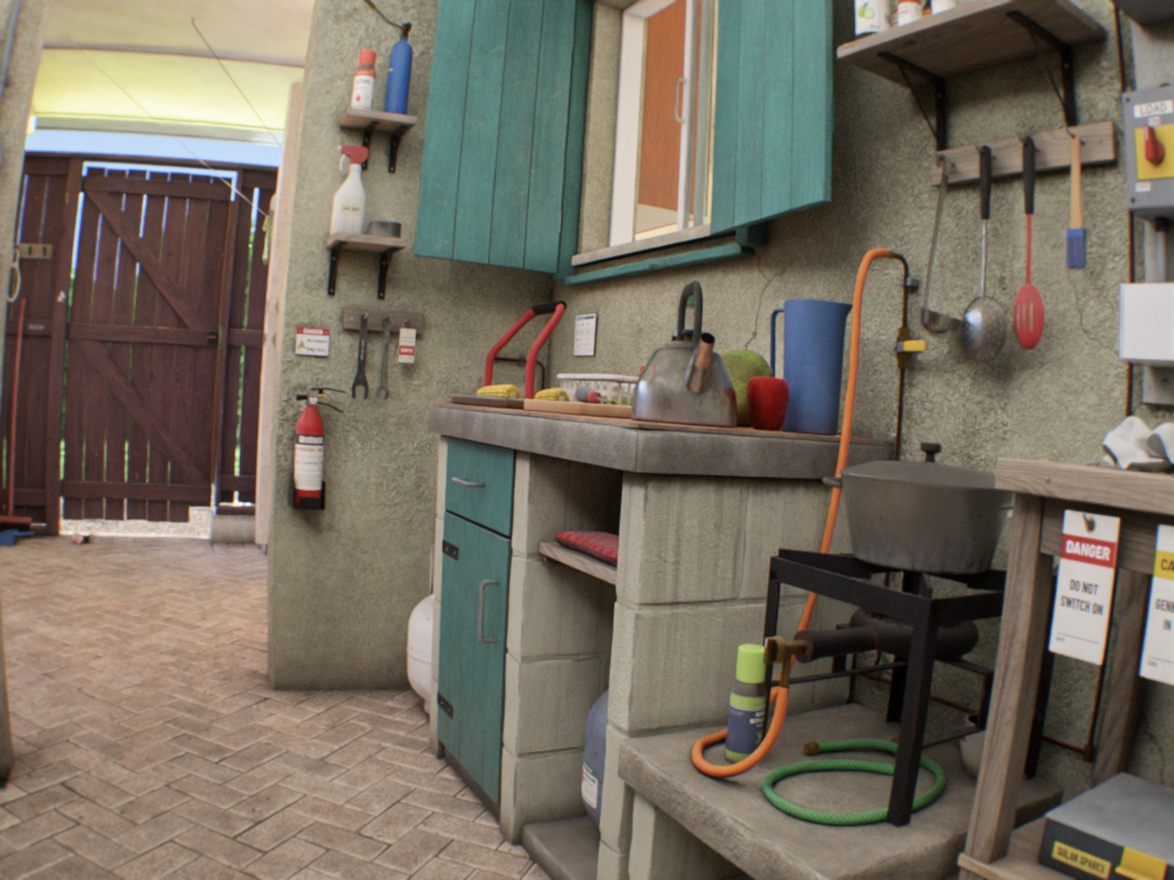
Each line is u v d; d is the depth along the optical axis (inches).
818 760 52.60
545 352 122.31
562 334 119.32
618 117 115.17
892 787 44.69
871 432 68.88
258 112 192.61
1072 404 51.86
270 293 159.31
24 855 56.94
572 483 75.11
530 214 110.45
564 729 76.50
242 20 138.11
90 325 190.75
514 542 75.68
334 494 110.49
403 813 79.03
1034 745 49.71
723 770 49.90
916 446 64.45
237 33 143.88
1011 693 38.98
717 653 60.92
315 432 104.73
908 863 41.33
